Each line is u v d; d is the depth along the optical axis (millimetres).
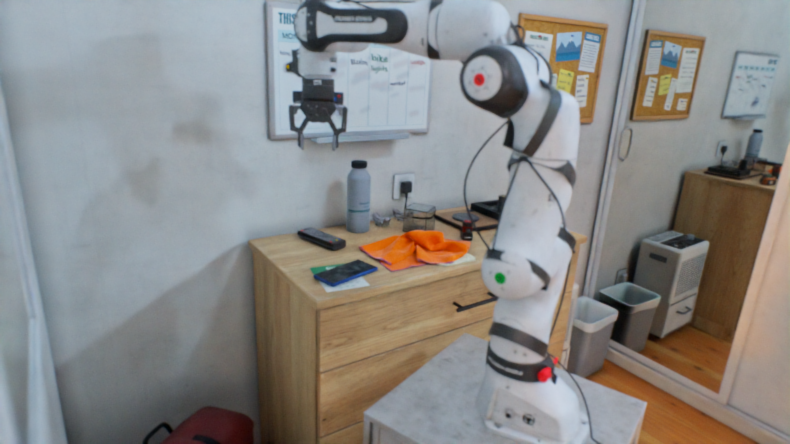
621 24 2159
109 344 1337
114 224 1264
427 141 1746
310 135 1482
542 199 856
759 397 1973
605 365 2451
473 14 865
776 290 1877
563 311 1684
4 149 542
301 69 1136
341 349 1193
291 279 1212
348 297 1147
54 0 1078
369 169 1644
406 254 1372
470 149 1869
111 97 1186
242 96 1354
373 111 1578
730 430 2043
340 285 1187
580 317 2493
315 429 1246
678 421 2081
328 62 1127
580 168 2276
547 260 864
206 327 1478
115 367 1363
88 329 1298
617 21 2139
